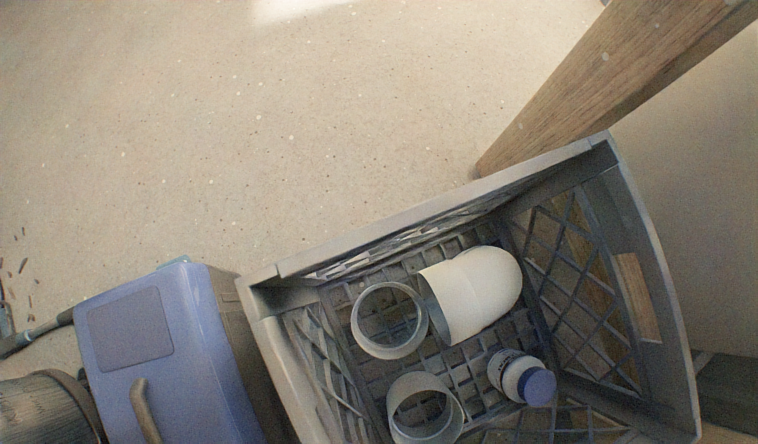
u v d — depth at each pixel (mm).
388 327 453
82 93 530
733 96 170
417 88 524
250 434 283
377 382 424
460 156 502
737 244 211
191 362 271
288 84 523
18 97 539
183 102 519
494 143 412
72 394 339
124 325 273
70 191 486
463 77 531
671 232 309
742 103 163
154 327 274
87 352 267
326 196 487
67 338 434
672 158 275
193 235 474
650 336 258
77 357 429
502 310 320
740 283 213
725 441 161
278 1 566
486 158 452
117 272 460
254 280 188
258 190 488
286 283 255
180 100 519
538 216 486
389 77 527
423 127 510
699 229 262
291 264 190
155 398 262
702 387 357
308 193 487
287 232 476
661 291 195
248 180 491
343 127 508
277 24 552
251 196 486
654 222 335
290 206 484
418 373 412
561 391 387
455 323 301
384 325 439
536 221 484
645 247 203
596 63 195
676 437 180
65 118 519
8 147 509
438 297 305
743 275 208
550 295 463
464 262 333
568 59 222
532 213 371
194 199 484
